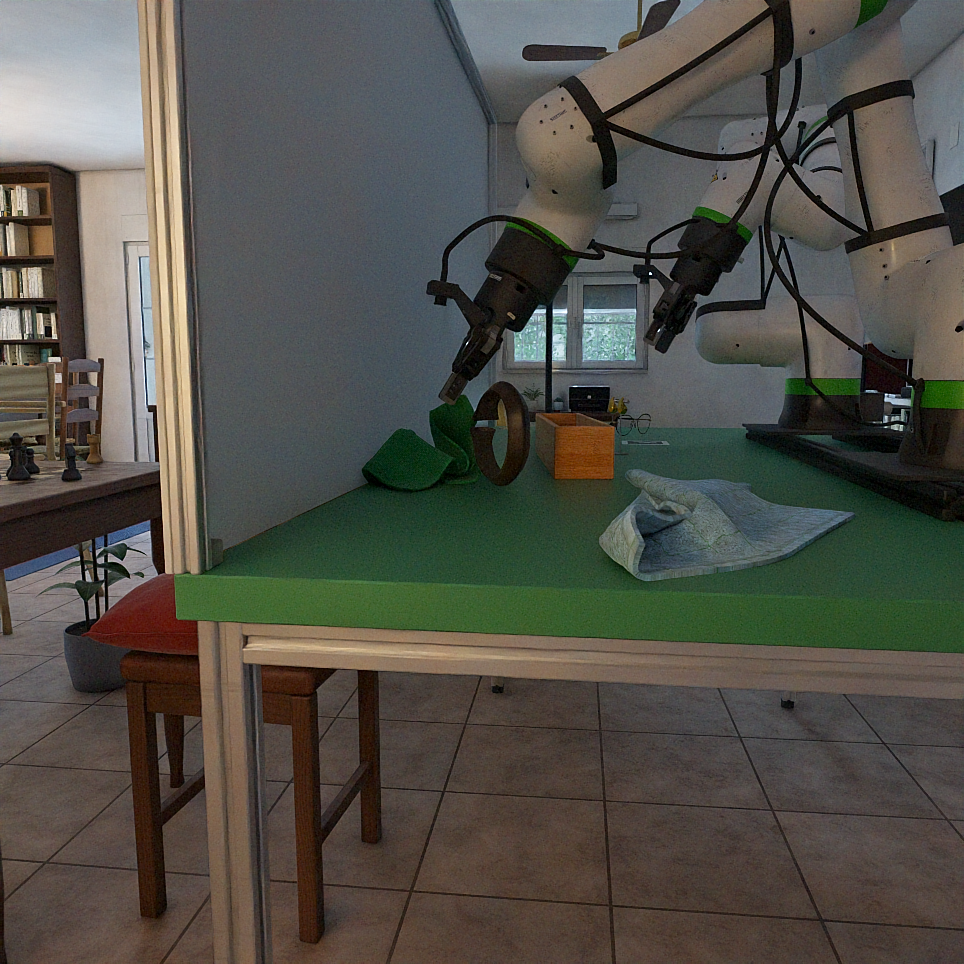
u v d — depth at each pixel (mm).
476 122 1886
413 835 1557
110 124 5205
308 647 571
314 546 653
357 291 979
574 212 984
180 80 520
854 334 1483
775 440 1482
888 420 4443
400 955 1232
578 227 1001
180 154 523
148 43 516
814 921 1307
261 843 613
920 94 4931
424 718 2091
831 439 1741
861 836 1549
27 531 1232
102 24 3717
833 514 776
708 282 1316
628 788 1734
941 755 1879
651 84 855
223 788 593
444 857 1485
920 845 1518
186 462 549
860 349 921
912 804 1664
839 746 1927
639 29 3830
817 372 1495
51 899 1362
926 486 797
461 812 1639
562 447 1066
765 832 1564
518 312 1015
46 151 5822
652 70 853
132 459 6656
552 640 539
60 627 2845
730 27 844
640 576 535
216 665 579
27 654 2568
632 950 1243
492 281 1017
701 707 2158
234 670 574
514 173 6015
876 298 1051
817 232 1269
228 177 634
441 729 2026
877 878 1418
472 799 1690
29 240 6503
